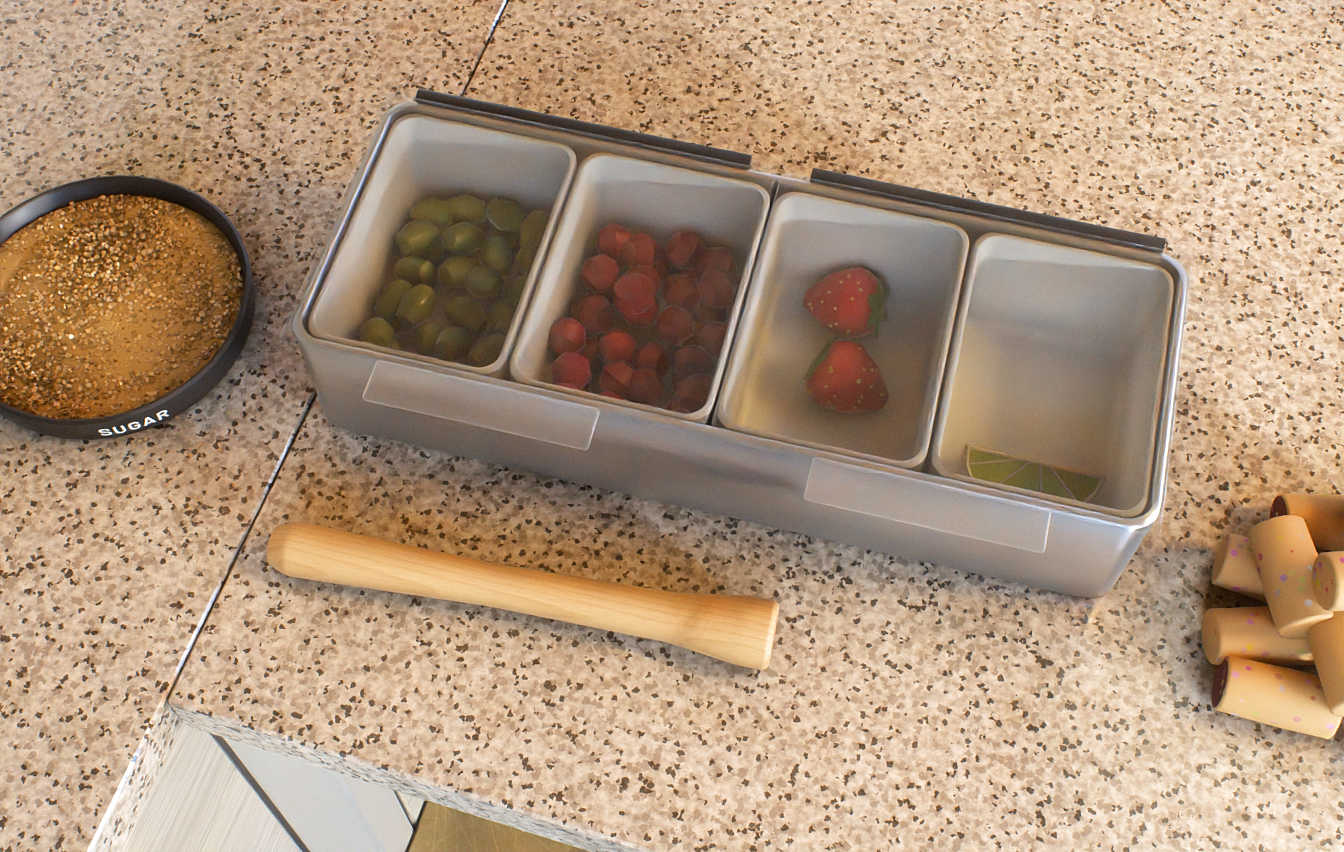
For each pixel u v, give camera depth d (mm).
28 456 686
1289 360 713
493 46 799
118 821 622
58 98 782
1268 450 690
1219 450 690
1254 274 735
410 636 647
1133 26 808
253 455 686
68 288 713
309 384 704
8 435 691
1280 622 614
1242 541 645
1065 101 784
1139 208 753
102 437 684
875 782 618
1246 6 815
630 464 648
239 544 667
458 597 640
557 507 675
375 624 649
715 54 798
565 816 611
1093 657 644
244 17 808
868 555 665
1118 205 754
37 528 669
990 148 770
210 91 784
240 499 676
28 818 610
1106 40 804
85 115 777
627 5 813
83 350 699
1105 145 771
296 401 700
